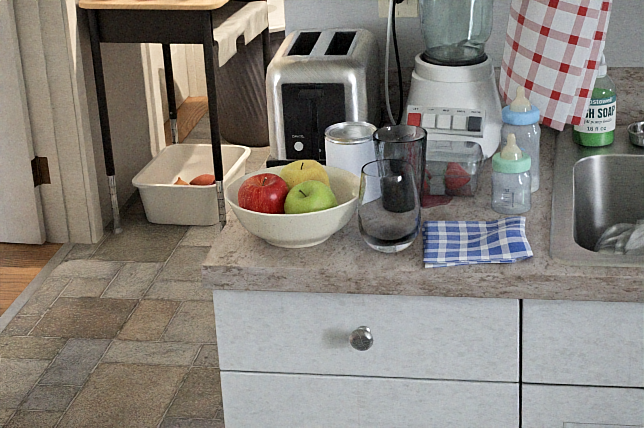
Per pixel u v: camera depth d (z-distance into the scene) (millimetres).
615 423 1880
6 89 4077
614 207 2196
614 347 1834
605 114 2178
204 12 3972
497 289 1793
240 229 1969
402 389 1919
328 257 1860
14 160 4168
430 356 1890
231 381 1965
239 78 4922
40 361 3558
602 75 2176
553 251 1827
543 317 1836
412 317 1871
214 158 4151
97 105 4307
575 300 1780
